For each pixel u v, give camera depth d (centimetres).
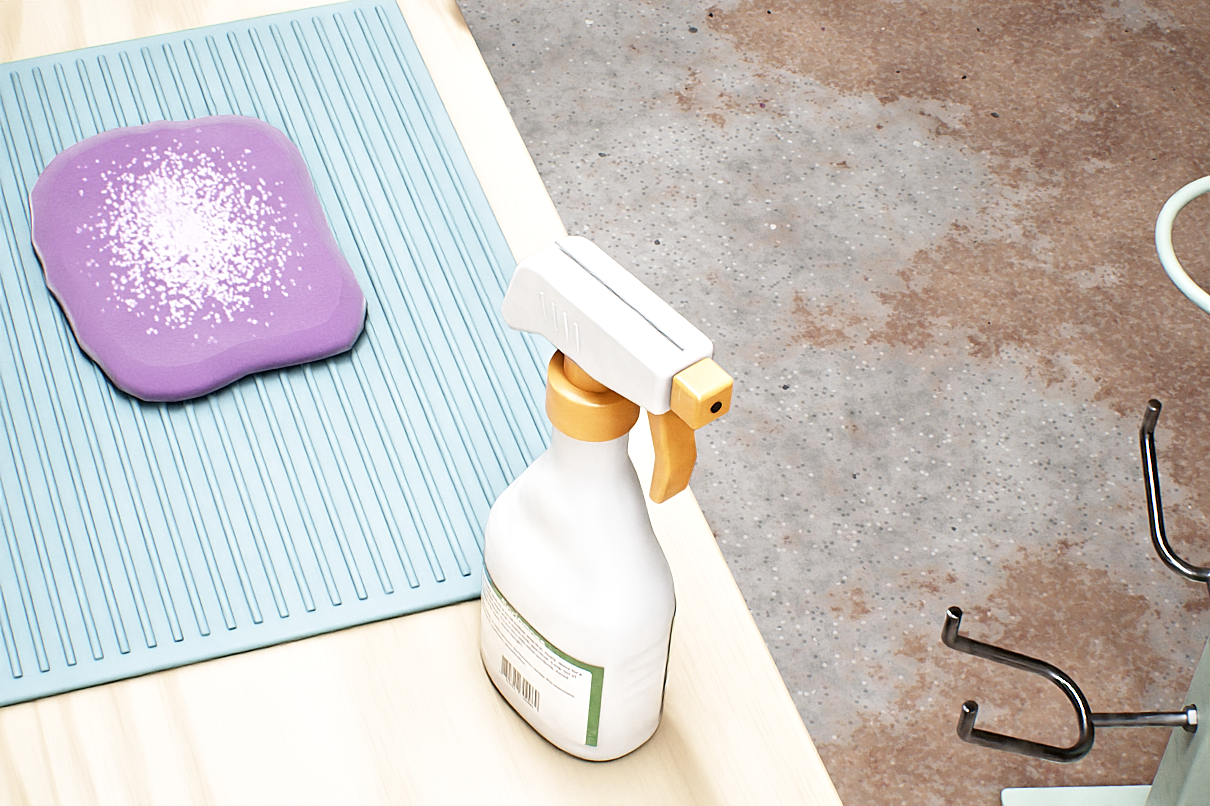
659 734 101.9
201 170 119.4
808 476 211.8
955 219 233.6
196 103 124.7
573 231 229.6
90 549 105.9
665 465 87.6
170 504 107.7
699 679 103.8
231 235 116.7
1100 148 241.5
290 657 103.3
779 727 102.5
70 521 106.8
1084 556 207.8
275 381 112.8
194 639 103.1
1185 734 170.8
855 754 193.5
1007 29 252.6
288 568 105.9
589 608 94.3
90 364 112.8
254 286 114.7
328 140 123.4
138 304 113.5
